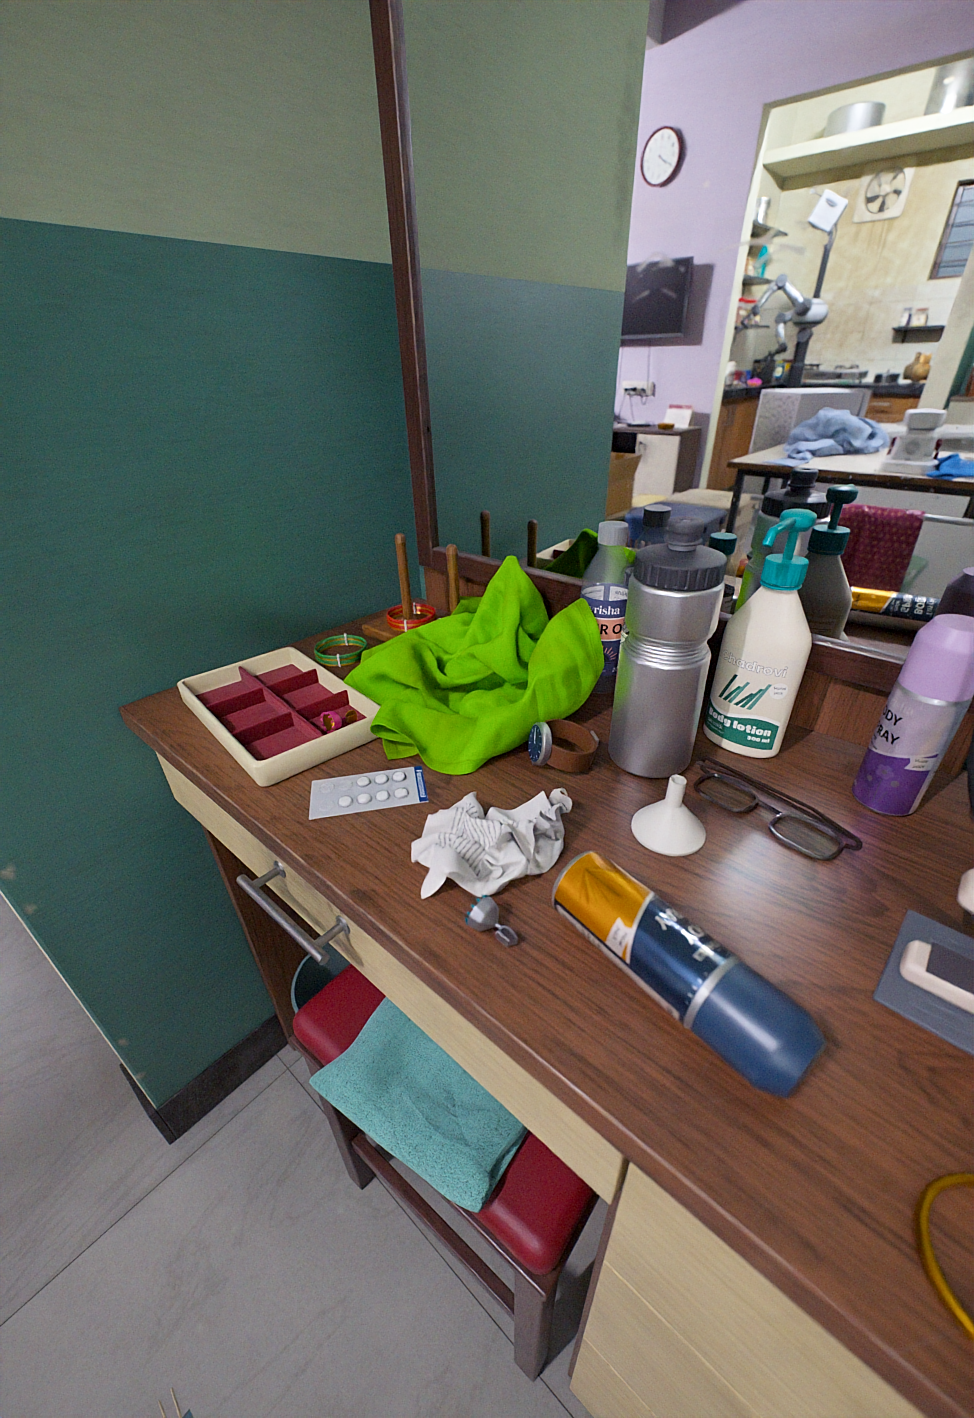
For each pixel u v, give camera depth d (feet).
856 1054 0.988
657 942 1.015
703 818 1.499
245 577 2.261
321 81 1.872
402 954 1.210
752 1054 0.881
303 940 1.490
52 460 1.695
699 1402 1.310
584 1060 0.987
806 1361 0.922
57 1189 2.865
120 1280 2.575
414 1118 1.704
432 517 2.529
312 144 1.915
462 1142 1.646
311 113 1.882
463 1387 2.288
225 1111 3.152
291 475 2.257
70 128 1.490
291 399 2.154
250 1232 2.709
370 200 2.118
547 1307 1.811
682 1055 0.992
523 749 1.780
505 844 1.337
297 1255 2.636
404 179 1.921
